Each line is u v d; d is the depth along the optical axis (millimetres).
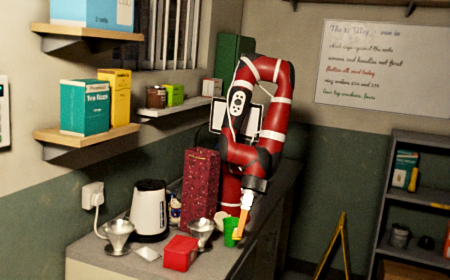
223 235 1728
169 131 2187
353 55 2810
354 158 2933
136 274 1425
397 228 2679
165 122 2125
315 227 3126
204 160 1613
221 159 1592
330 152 2986
